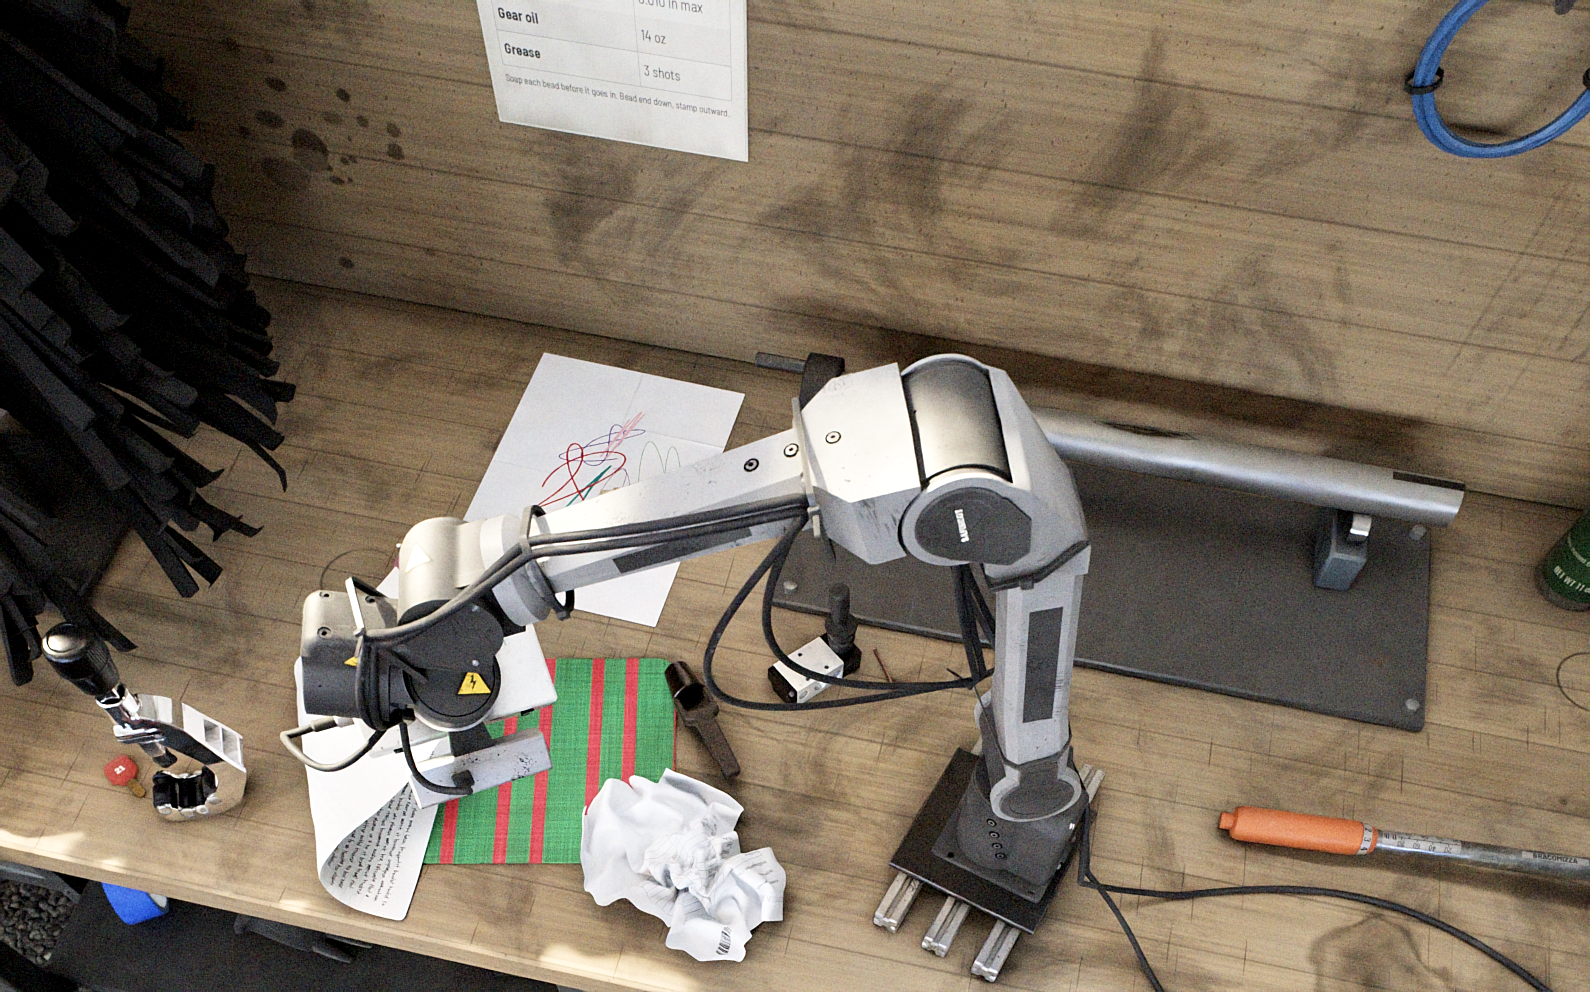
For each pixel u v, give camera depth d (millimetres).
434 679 698
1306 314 1018
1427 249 948
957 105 933
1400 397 1067
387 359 1195
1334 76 857
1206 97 888
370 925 959
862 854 984
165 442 908
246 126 1090
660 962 946
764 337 1164
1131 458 1031
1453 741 1030
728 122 984
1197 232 978
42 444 1133
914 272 1067
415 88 1021
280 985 1671
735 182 1030
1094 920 962
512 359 1196
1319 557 1074
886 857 983
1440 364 1031
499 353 1199
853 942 954
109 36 732
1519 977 945
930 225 1025
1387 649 1054
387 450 1149
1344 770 1018
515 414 1167
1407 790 1011
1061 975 944
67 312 801
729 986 938
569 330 1212
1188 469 1028
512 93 1004
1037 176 967
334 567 1095
